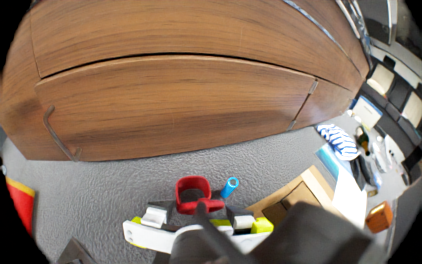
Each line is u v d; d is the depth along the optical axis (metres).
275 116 0.315
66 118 0.117
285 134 0.433
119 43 0.116
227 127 0.274
